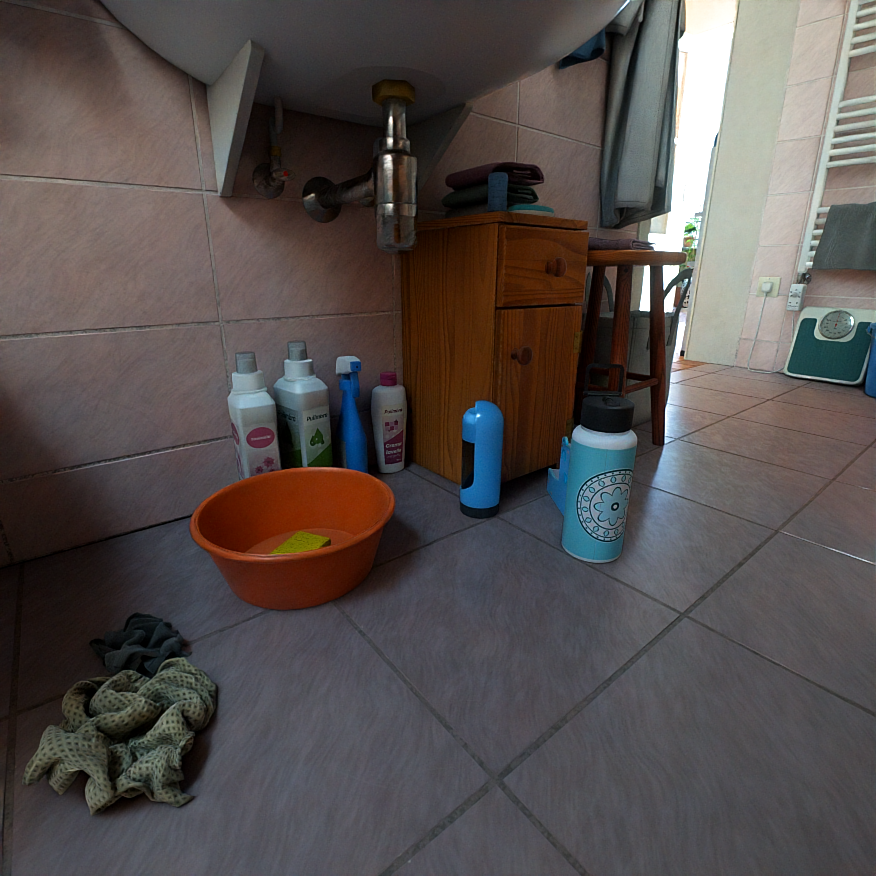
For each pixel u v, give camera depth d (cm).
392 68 57.7
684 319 450.9
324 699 47.8
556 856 34.5
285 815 37.2
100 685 46.9
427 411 100.3
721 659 52.4
